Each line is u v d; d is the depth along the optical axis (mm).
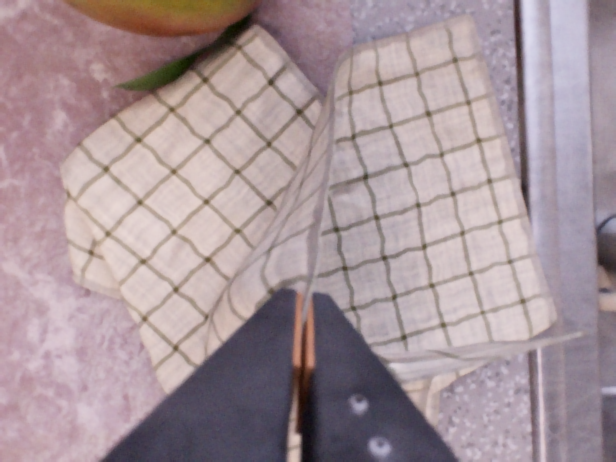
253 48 236
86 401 269
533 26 259
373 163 256
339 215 256
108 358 268
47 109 258
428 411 275
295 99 253
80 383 268
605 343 453
